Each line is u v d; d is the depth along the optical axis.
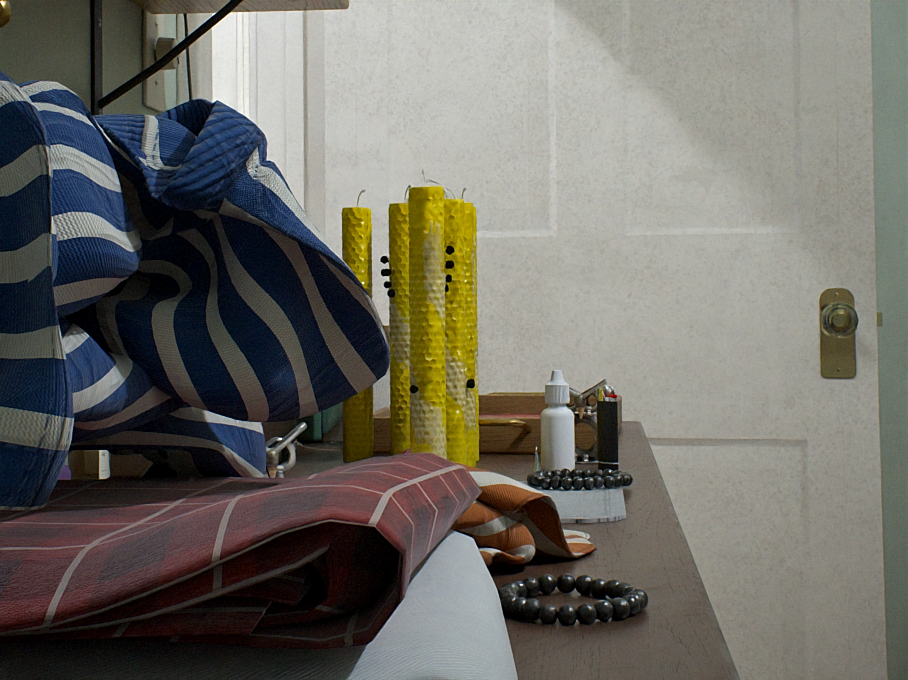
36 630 0.410
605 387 1.211
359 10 2.743
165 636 0.418
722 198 2.627
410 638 0.428
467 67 2.708
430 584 0.503
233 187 0.529
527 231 2.684
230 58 5.146
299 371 0.562
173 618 0.415
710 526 2.610
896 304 2.753
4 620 0.410
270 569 0.409
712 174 2.631
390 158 2.725
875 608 2.560
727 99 2.632
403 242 1.247
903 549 2.736
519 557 0.760
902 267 2.755
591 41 2.672
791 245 2.604
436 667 0.403
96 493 0.573
